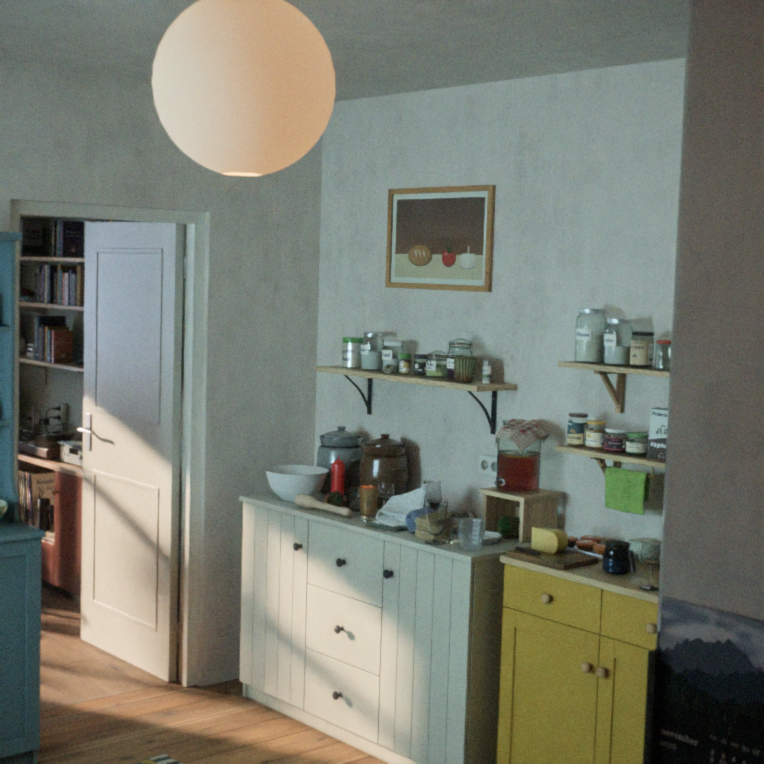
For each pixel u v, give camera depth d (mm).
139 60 4766
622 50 4245
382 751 4876
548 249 4837
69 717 5233
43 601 7001
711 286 1065
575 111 4715
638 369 4282
